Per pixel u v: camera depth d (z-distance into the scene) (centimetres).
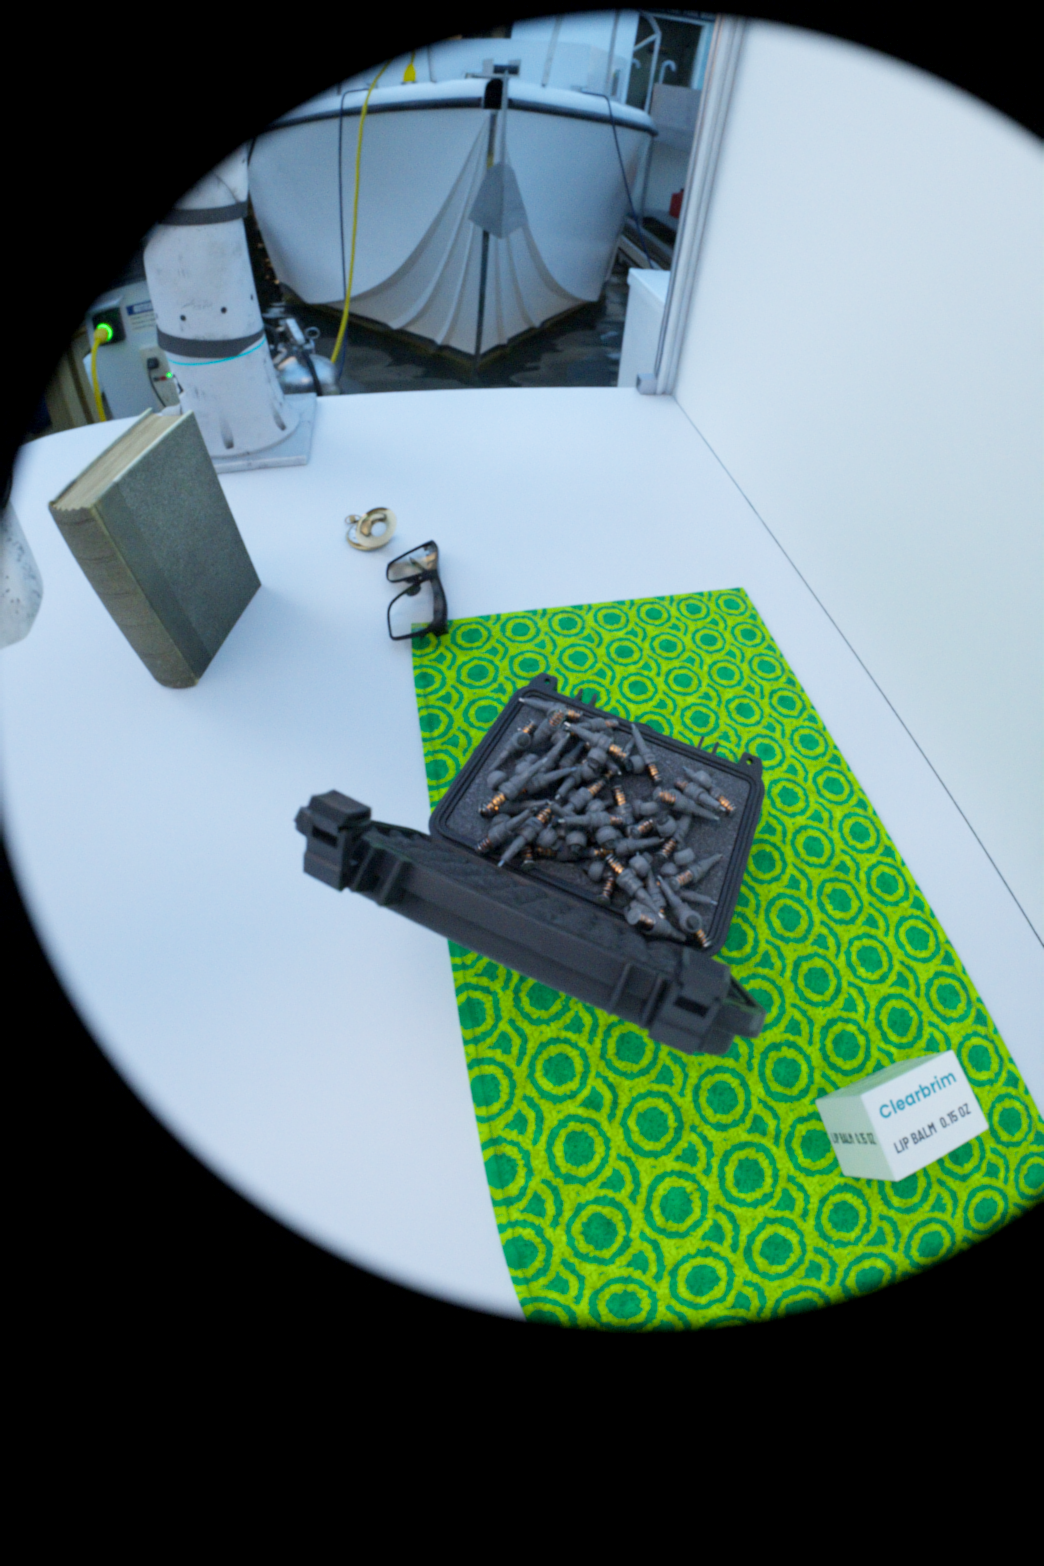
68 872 36.2
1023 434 40.7
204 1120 28.9
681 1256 28.7
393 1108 32.0
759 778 42.7
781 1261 28.9
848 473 60.4
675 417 94.0
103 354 127.2
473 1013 36.1
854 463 59.3
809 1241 29.8
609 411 91.9
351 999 35.6
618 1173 31.4
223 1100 30.1
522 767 37.5
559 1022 36.5
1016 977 42.8
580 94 196.3
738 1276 28.2
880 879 46.5
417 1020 35.5
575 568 66.1
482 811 37.2
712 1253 29.0
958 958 42.9
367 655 53.7
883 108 44.3
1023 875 46.3
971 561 47.5
